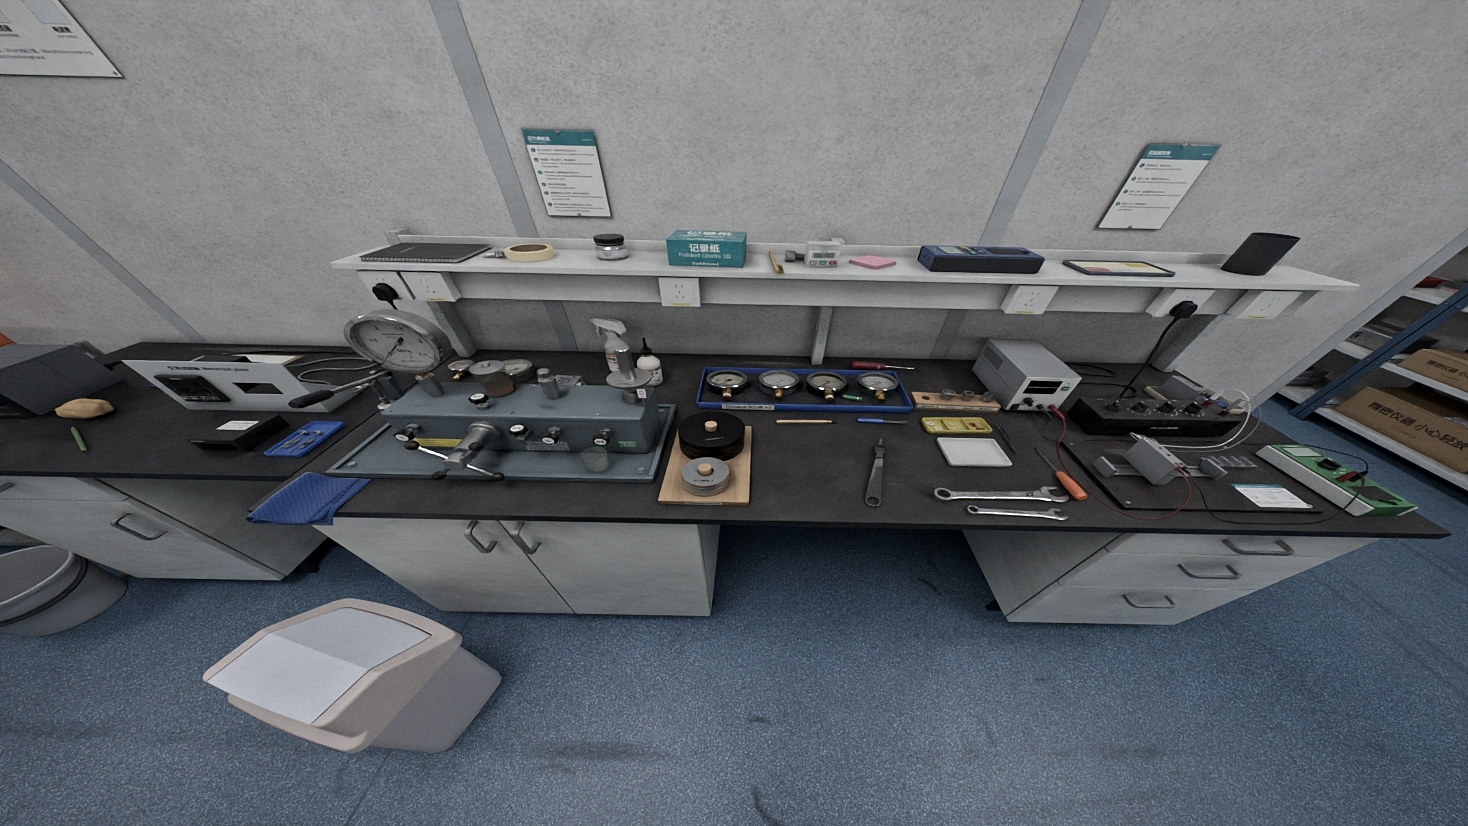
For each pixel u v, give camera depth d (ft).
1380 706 3.959
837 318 4.203
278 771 3.412
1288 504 2.793
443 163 3.227
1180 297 3.184
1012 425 3.542
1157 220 3.446
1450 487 6.488
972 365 4.434
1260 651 4.361
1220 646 4.396
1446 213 3.401
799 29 2.647
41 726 3.630
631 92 2.891
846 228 3.550
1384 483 6.534
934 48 2.704
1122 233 3.551
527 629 4.403
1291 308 3.366
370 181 3.328
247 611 4.504
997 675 4.119
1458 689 4.095
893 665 4.178
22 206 3.503
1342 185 3.260
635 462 3.006
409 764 3.465
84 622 4.374
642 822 3.205
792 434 3.379
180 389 3.282
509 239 3.441
